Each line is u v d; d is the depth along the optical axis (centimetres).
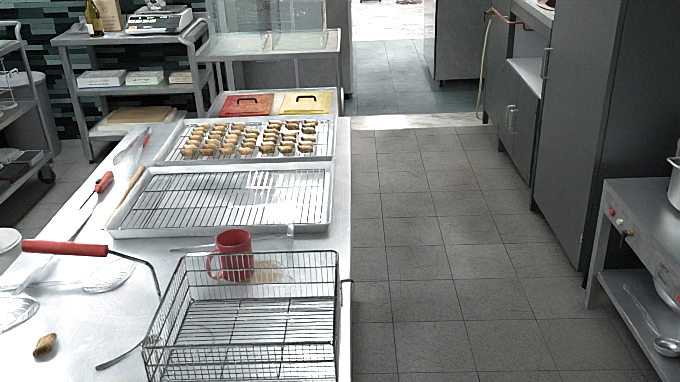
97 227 170.0
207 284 135.1
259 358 120.4
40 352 124.0
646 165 246.6
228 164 195.9
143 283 145.0
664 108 235.9
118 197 186.0
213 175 196.4
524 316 261.4
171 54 439.6
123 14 427.6
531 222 330.7
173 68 444.2
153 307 136.5
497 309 266.3
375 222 337.7
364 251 311.9
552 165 299.2
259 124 235.3
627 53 226.6
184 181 189.0
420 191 368.7
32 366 121.5
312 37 356.2
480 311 265.5
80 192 190.2
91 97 455.1
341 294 117.6
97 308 137.2
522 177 379.6
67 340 128.0
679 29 222.5
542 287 279.0
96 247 113.1
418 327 257.8
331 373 115.9
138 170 198.9
